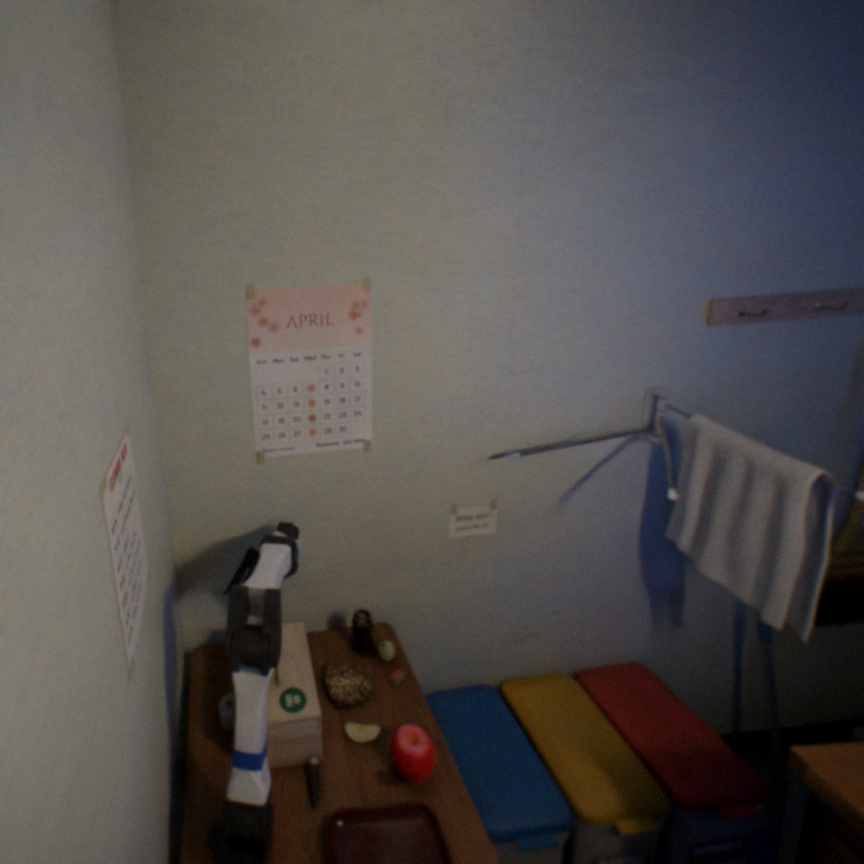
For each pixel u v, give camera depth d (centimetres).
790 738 167.8
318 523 131.1
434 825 90.1
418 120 110.5
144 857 72.6
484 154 114.0
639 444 137.9
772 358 136.5
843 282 133.5
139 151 105.0
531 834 113.8
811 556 98.7
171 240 110.0
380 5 104.2
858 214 129.3
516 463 134.4
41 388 45.4
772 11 114.7
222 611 133.8
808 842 77.7
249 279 114.1
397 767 97.1
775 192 125.1
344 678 116.1
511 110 112.5
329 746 105.1
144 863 72.4
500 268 120.9
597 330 128.1
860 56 119.6
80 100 68.0
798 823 77.5
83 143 67.9
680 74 115.3
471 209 116.7
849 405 143.0
